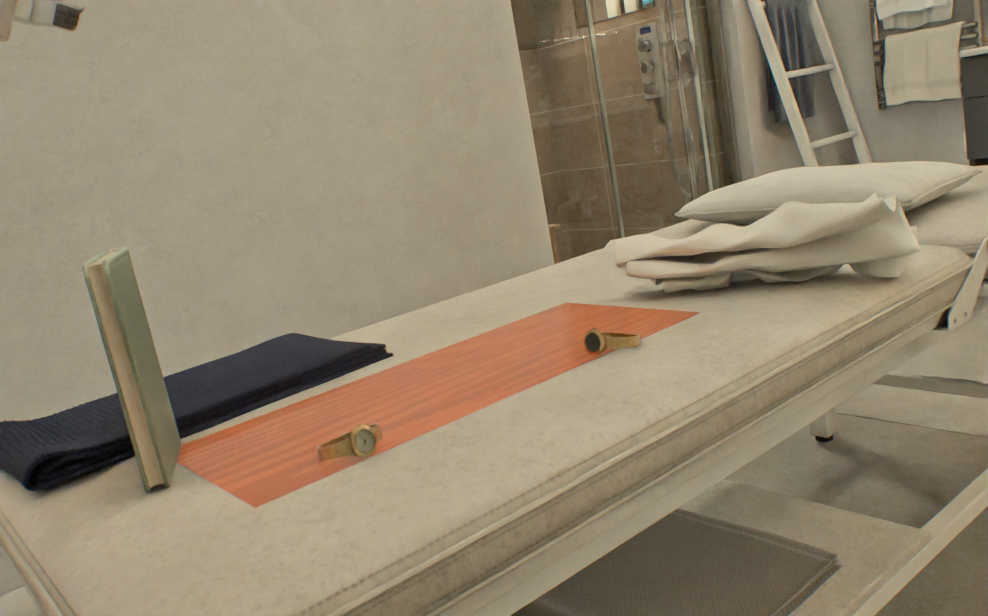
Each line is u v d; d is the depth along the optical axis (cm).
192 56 209.2
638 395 80.2
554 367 91.4
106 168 198.2
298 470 74.9
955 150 341.0
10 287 187.1
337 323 237.3
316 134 230.7
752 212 151.4
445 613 63.6
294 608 55.5
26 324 189.4
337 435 82.3
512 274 275.9
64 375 194.7
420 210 252.7
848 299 99.9
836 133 377.5
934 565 151.2
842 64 367.1
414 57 248.9
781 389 87.6
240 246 219.0
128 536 68.5
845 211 99.6
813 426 208.8
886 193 133.5
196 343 213.1
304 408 93.1
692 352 89.2
